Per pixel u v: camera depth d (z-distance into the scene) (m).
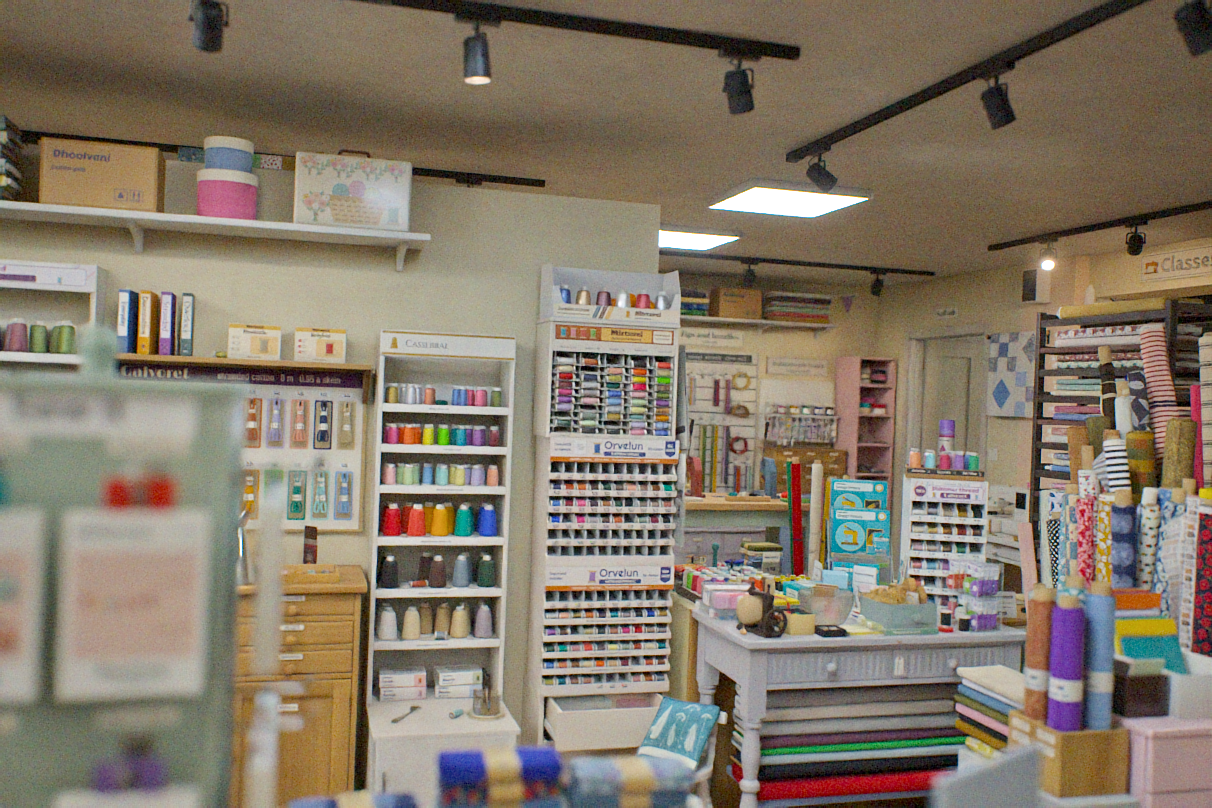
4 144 3.314
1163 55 2.942
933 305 8.215
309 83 3.540
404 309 3.875
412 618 3.708
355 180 3.610
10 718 0.990
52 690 1.000
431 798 3.379
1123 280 6.450
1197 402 3.944
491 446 3.776
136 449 1.017
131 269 3.622
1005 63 2.948
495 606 3.878
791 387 8.796
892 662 3.466
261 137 4.347
